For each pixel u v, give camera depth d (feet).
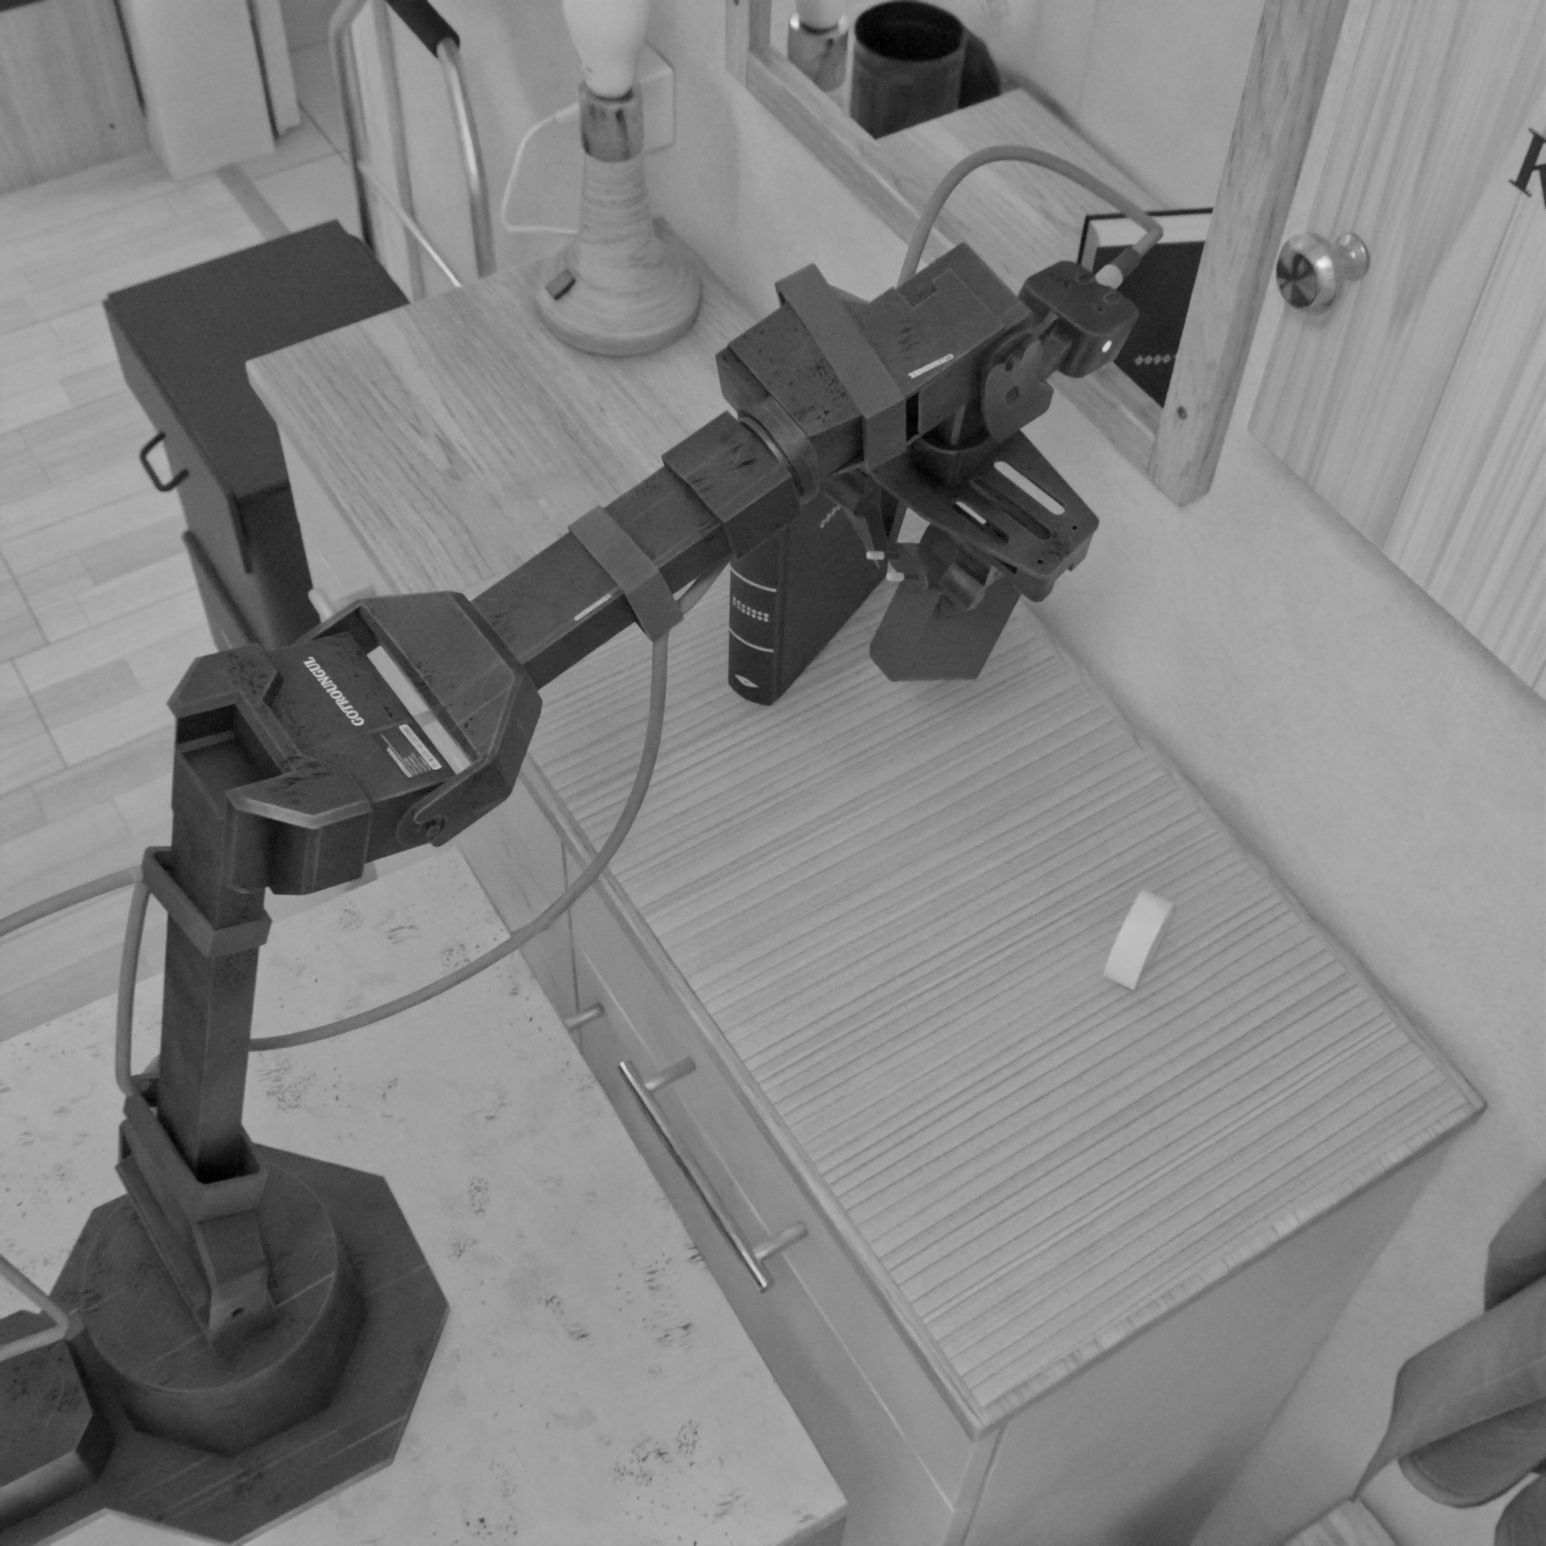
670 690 4.157
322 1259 3.184
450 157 6.530
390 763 2.404
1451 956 3.624
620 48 4.278
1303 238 2.637
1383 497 2.841
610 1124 3.648
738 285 5.050
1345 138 2.617
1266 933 3.828
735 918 3.811
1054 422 4.039
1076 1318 3.338
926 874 3.888
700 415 4.687
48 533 8.598
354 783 2.346
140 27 9.450
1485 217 2.466
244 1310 2.986
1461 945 3.585
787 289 2.601
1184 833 3.970
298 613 6.149
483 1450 3.274
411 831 2.421
